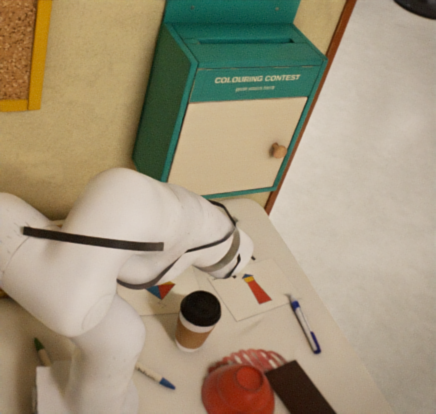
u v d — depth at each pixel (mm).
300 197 2234
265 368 1025
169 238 618
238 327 1084
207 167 1089
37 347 965
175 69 986
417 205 2325
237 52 986
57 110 1066
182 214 638
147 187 567
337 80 2987
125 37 1024
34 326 1006
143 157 1135
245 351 1045
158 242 583
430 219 2272
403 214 2266
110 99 1092
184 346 1008
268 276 1193
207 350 1034
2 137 1060
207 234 754
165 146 1040
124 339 712
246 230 1287
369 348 1742
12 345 968
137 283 696
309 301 1162
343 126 2669
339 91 2905
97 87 1066
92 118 1104
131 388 870
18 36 939
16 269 557
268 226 1309
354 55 3244
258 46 1017
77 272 540
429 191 2412
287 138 1117
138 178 569
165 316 1075
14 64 967
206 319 957
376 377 1664
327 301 1861
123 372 744
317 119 2672
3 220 580
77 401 794
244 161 1114
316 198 2246
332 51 1199
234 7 1050
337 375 1037
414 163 2549
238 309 1115
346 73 3064
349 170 2422
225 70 966
